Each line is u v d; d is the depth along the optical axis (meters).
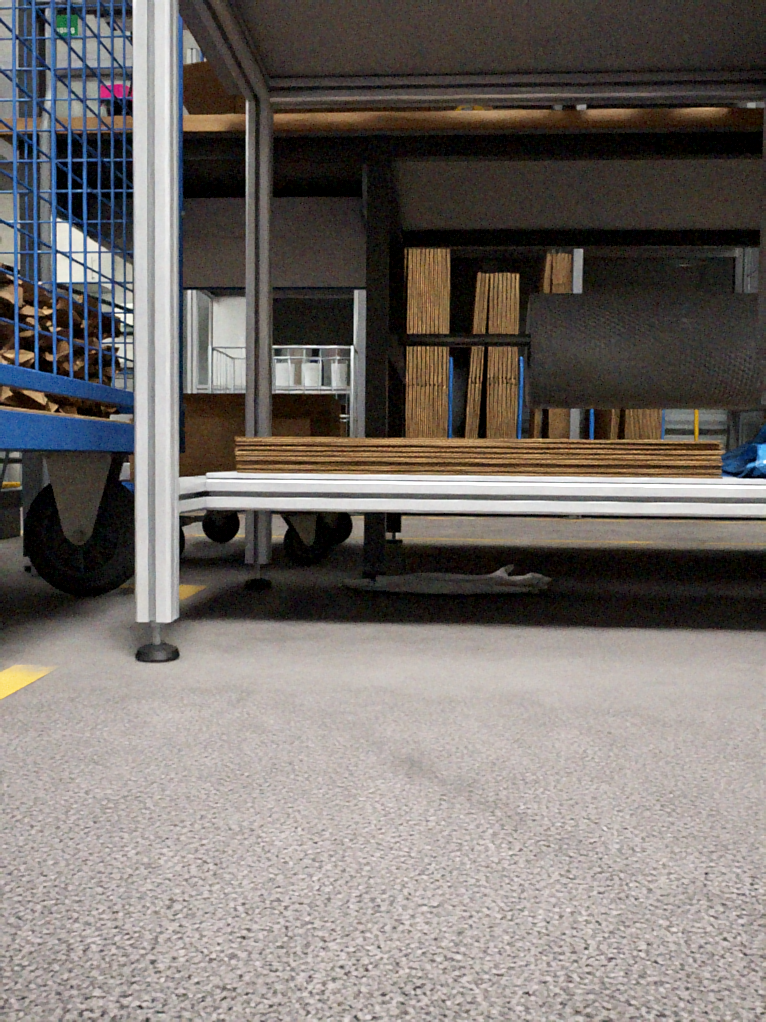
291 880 0.503
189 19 1.356
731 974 0.414
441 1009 0.386
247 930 0.449
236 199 1.937
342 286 2.483
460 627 1.265
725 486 1.135
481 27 1.372
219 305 4.183
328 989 0.399
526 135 1.705
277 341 4.525
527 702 0.877
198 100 2.125
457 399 4.483
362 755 0.716
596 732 0.782
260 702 0.867
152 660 1.025
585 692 0.917
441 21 1.355
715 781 0.665
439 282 3.823
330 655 1.077
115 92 2.016
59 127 1.726
